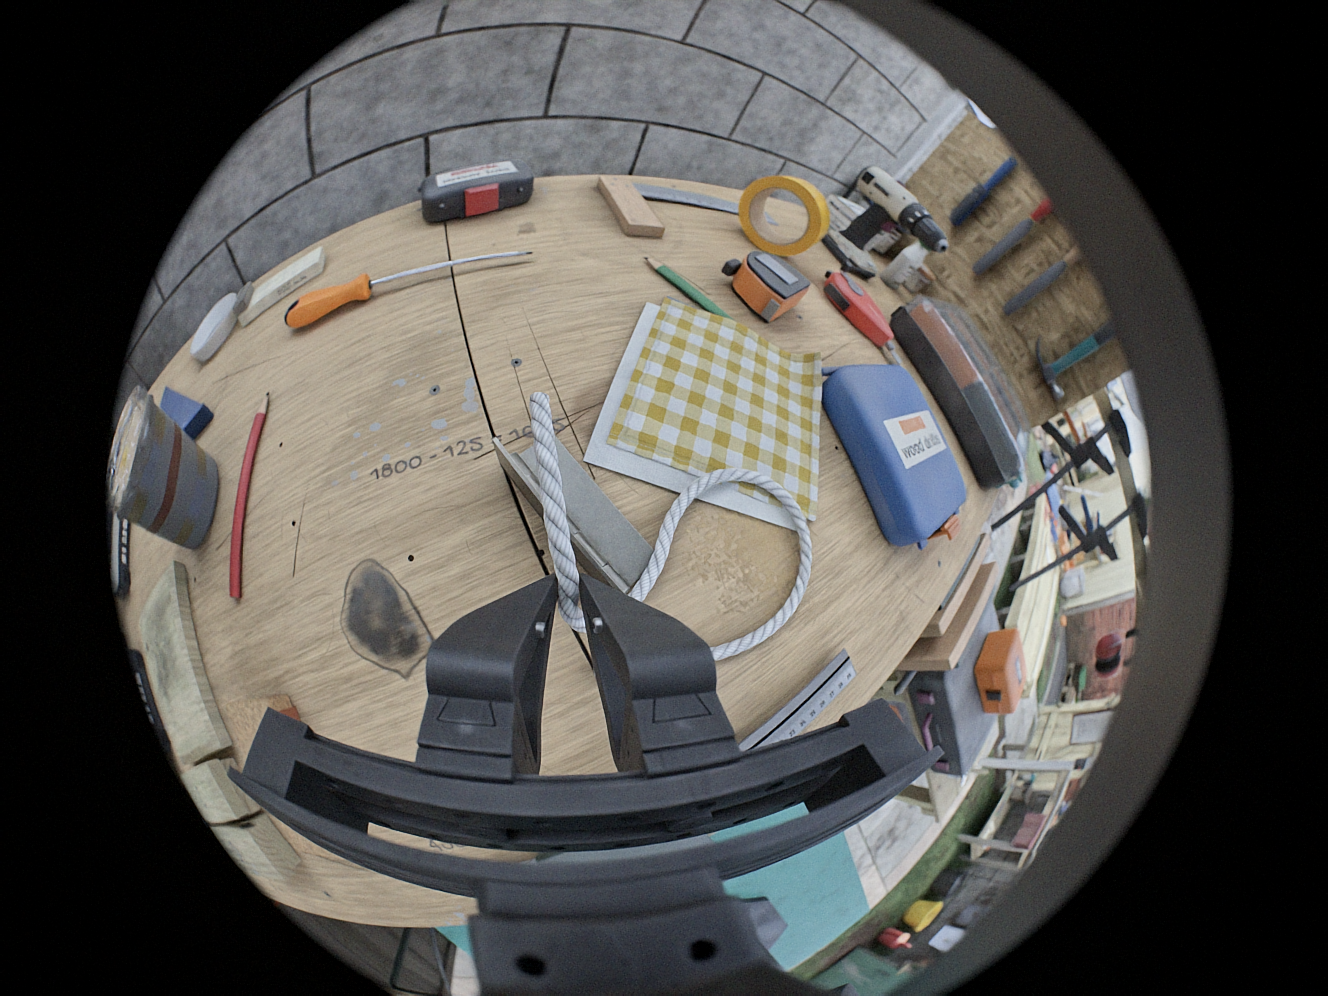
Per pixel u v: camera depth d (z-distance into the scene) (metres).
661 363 0.245
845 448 0.283
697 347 0.262
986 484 0.366
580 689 0.167
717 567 0.213
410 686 0.135
